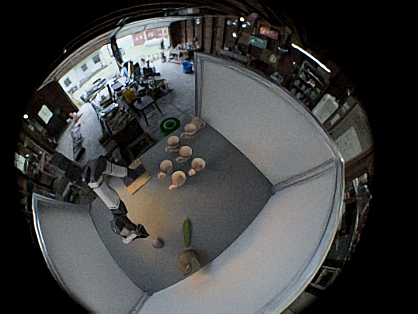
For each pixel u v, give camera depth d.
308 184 0.357
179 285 0.422
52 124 1.758
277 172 0.607
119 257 0.510
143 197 0.690
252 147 0.678
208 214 0.655
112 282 0.291
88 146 1.949
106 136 1.903
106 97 1.985
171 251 0.564
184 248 0.574
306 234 0.188
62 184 0.867
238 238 0.579
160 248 0.569
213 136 0.860
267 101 0.379
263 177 0.737
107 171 0.405
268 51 1.648
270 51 1.597
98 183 0.325
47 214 0.175
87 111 2.595
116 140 1.621
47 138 1.603
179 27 2.425
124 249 0.542
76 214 0.457
